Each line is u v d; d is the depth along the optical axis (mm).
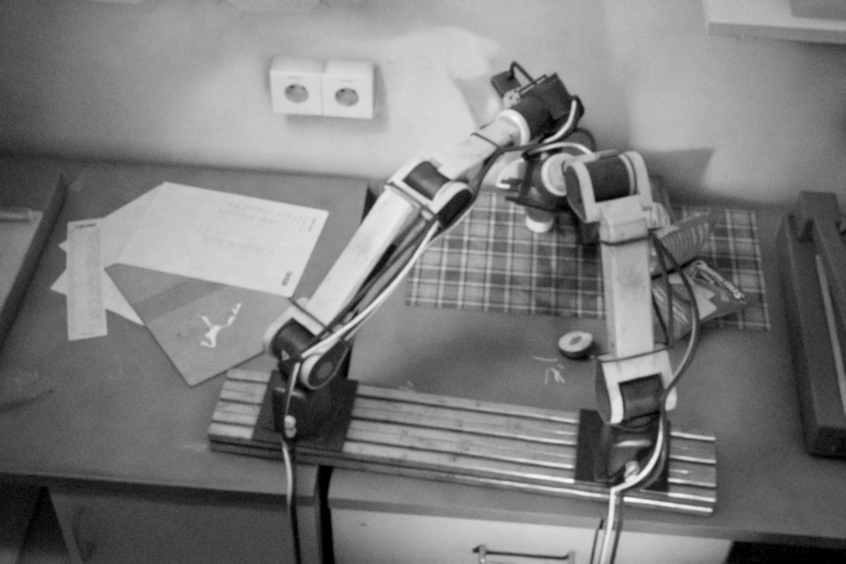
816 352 1897
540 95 1882
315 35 2066
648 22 2001
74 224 2157
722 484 1819
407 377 1943
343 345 1734
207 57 2113
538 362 1970
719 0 1745
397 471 1809
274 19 2050
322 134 2210
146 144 2256
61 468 1811
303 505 1806
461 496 1794
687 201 2253
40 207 2106
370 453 1792
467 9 2009
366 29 2050
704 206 2228
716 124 2130
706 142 2158
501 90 2003
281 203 2206
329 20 2044
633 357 1669
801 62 2031
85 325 2000
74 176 2243
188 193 2218
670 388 1668
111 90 2177
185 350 1964
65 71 2156
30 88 2188
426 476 1808
